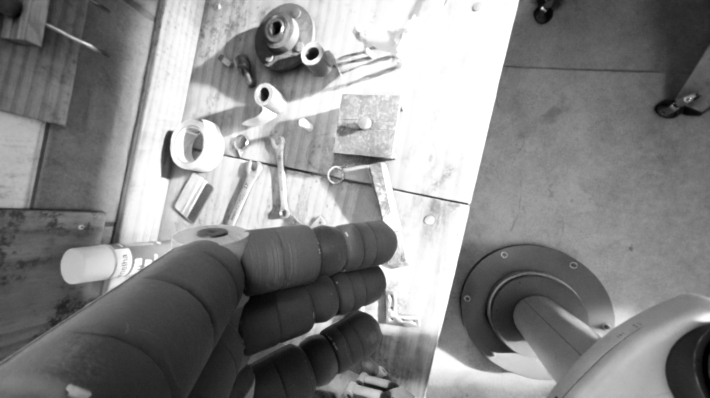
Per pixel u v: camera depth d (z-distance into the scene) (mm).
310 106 602
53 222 525
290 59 586
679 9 1139
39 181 514
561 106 1239
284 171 614
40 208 522
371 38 494
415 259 523
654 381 481
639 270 1136
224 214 657
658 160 1134
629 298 1141
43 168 515
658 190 1130
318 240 78
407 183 533
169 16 631
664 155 1130
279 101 595
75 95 534
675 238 1109
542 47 1272
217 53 685
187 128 652
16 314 508
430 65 530
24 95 460
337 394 554
